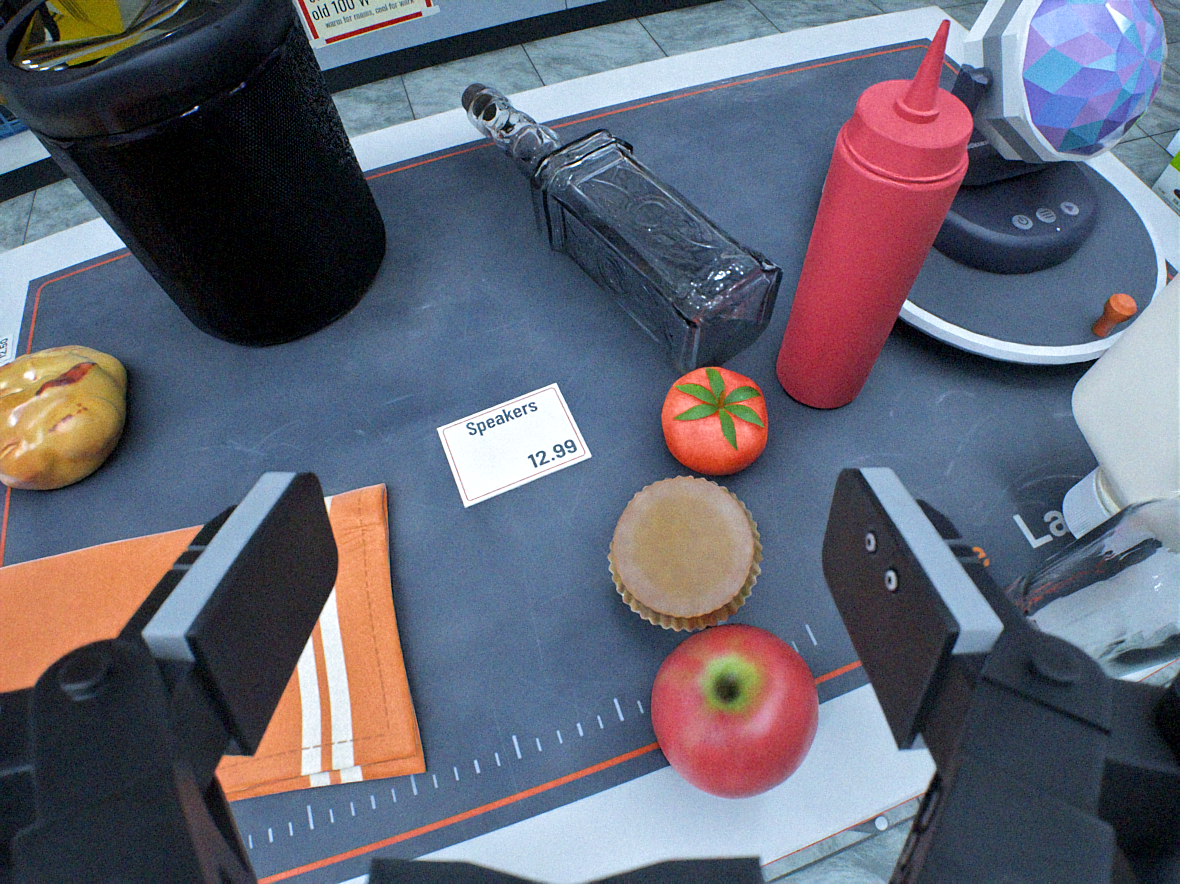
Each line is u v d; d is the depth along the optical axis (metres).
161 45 0.259
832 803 0.277
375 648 0.314
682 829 0.275
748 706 0.239
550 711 0.302
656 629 0.318
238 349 0.419
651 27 1.711
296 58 0.319
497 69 1.644
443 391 0.394
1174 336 0.218
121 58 0.257
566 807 0.282
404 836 0.278
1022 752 0.054
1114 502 0.298
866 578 0.092
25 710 0.063
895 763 0.283
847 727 0.292
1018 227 0.366
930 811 0.051
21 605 0.334
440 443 0.376
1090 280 0.378
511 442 0.372
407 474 0.367
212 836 0.052
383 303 0.431
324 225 0.375
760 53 0.557
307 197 0.355
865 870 0.768
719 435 0.323
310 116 0.338
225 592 0.075
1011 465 0.351
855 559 0.096
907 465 0.354
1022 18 0.294
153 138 0.282
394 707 0.300
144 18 0.297
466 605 0.329
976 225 0.368
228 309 0.382
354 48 1.512
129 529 0.359
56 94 0.255
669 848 0.272
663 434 0.371
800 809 0.276
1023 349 0.356
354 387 0.399
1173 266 0.418
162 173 0.298
